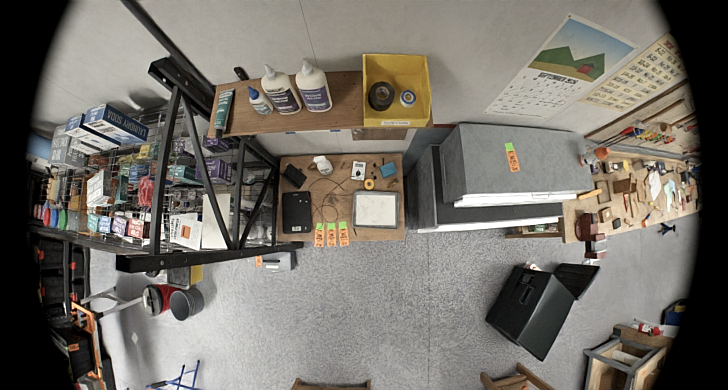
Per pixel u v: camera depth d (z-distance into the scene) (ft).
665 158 4.472
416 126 2.313
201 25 1.627
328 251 7.264
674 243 6.940
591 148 4.482
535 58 2.065
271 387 6.409
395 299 6.990
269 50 2.097
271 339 6.732
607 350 5.712
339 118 2.339
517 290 6.182
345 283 7.086
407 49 2.179
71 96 1.838
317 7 1.668
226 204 3.558
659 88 1.824
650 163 4.203
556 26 1.592
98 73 1.706
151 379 6.187
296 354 6.654
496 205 4.061
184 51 1.869
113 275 6.940
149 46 1.659
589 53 1.771
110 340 6.362
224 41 1.875
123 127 1.990
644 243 7.057
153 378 6.204
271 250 4.707
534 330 4.925
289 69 2.420
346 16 1.779
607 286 6.808
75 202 3.717
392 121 2.207
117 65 1.724
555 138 3.459
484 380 6.122
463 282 7.055
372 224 4.795
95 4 0.974
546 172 3.346
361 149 5.010
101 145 2.241
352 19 1.814
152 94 2.406
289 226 4.730
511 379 5.848
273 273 7.130
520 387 5.665
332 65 2.410
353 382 6.489
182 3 1.356
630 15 1.129
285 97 2.028
